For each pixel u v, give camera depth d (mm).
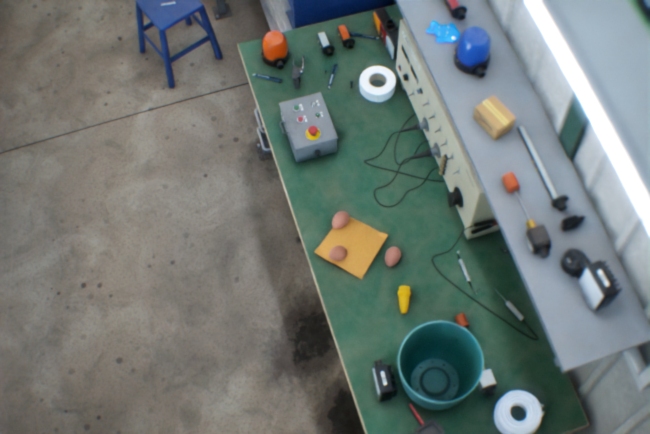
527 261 2576
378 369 3079
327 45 3858
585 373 3126
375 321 3322
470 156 2746
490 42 2811
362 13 4012
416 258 3438
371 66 3869
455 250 3450
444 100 2846
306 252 3463
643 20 1877
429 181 3595
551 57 2689
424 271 3412
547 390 3180
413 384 3200
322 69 3867
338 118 3745
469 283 3383
